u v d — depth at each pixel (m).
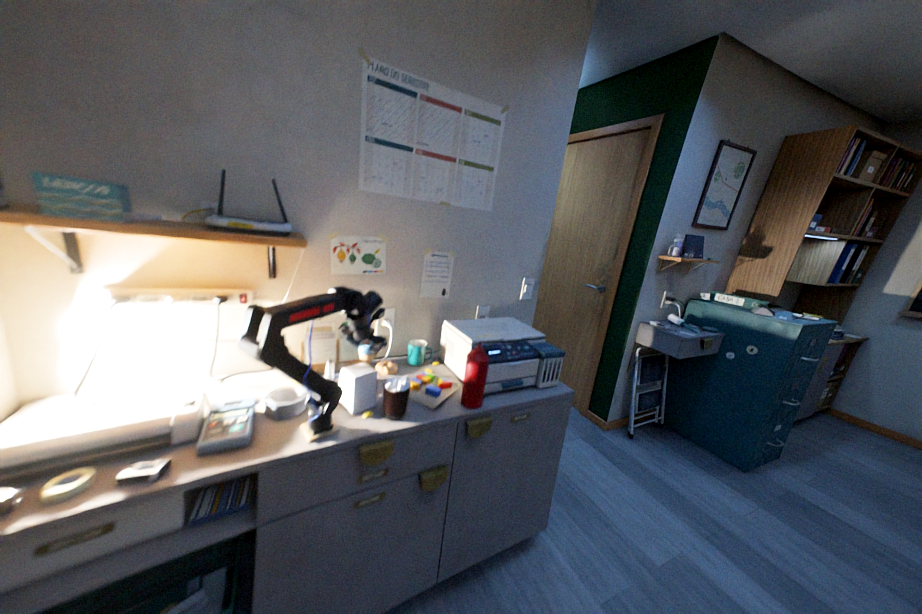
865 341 3.183
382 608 1.182
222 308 1.140
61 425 0.819
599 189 2.535
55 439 0.784
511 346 1.345
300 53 1.062
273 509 0.894
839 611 1.579
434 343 1.583
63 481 0.751
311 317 0.822
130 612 1.066
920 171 2.964
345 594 1.087
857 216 2.727
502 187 1.528
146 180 0.981
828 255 2.834
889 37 1.937
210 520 0.900
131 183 0.971
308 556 0.984
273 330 0.726
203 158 1.020
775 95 2.314
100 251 0.981
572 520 1.728
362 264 1.314
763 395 2.210
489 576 1.418
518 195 1.582
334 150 1.168
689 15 1.762
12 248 0.920
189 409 0.894
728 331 2.346
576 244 2.725
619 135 2.398
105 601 1.073
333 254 1.255
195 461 0.827
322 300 0.843
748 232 2.659
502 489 1.334
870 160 2.545
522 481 1.383
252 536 1.373
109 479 0.773
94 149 0.929
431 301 1.512
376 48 1.152
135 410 0.879
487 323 1.514
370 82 1.166
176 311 1.088
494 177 1.493
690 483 2.125
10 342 0.964
